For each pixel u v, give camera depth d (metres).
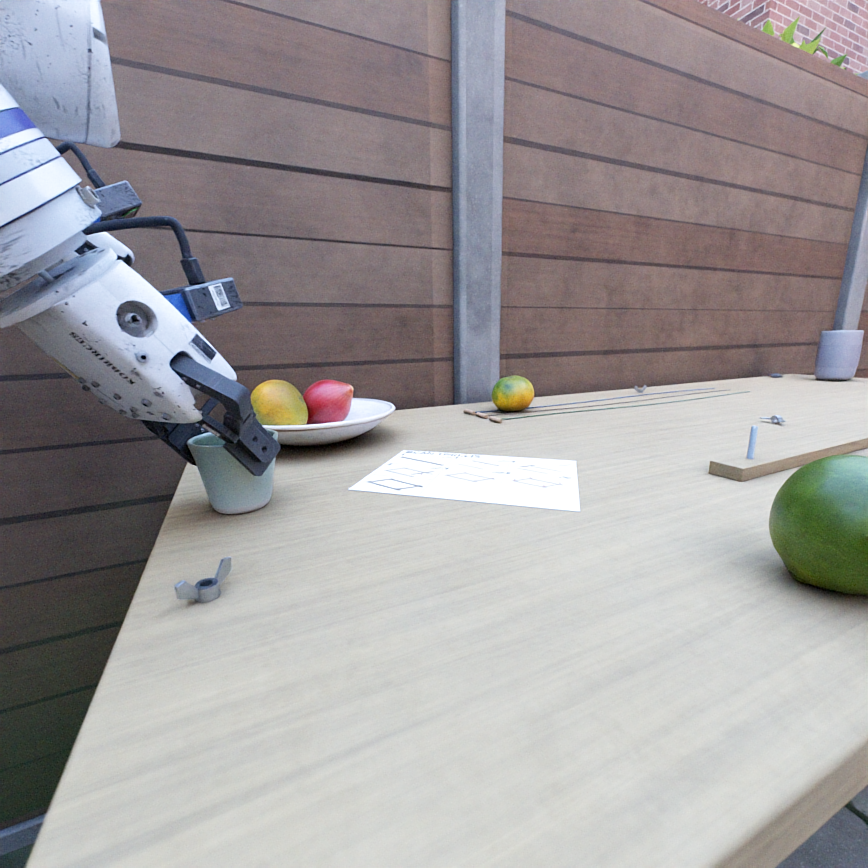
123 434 0.694
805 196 1.315
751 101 1.138
